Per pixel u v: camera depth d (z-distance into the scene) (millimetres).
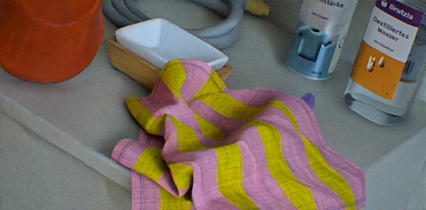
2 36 1312
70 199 1320
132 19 1531
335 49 1525
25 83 1351
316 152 1344
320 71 1534
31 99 1324
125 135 1307
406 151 1472
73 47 1307
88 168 1291
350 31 1622
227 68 1424
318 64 1528
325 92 1517
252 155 1253
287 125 1324
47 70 1335
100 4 1286
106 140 1288
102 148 1272
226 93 1403
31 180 1347
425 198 1628
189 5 1646
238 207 1220
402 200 1597
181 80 1345
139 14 1547
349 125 1456
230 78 1486
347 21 1510
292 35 1644
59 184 1323
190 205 1216
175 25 1463
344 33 1520
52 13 1262
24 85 1347
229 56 1539
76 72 1363
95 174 1288
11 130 1343
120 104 1363
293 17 1667
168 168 1242
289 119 1337
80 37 1296
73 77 1391
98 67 1427
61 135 1284
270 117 1319
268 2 1683
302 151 1325
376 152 1413
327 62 1530
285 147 1303
